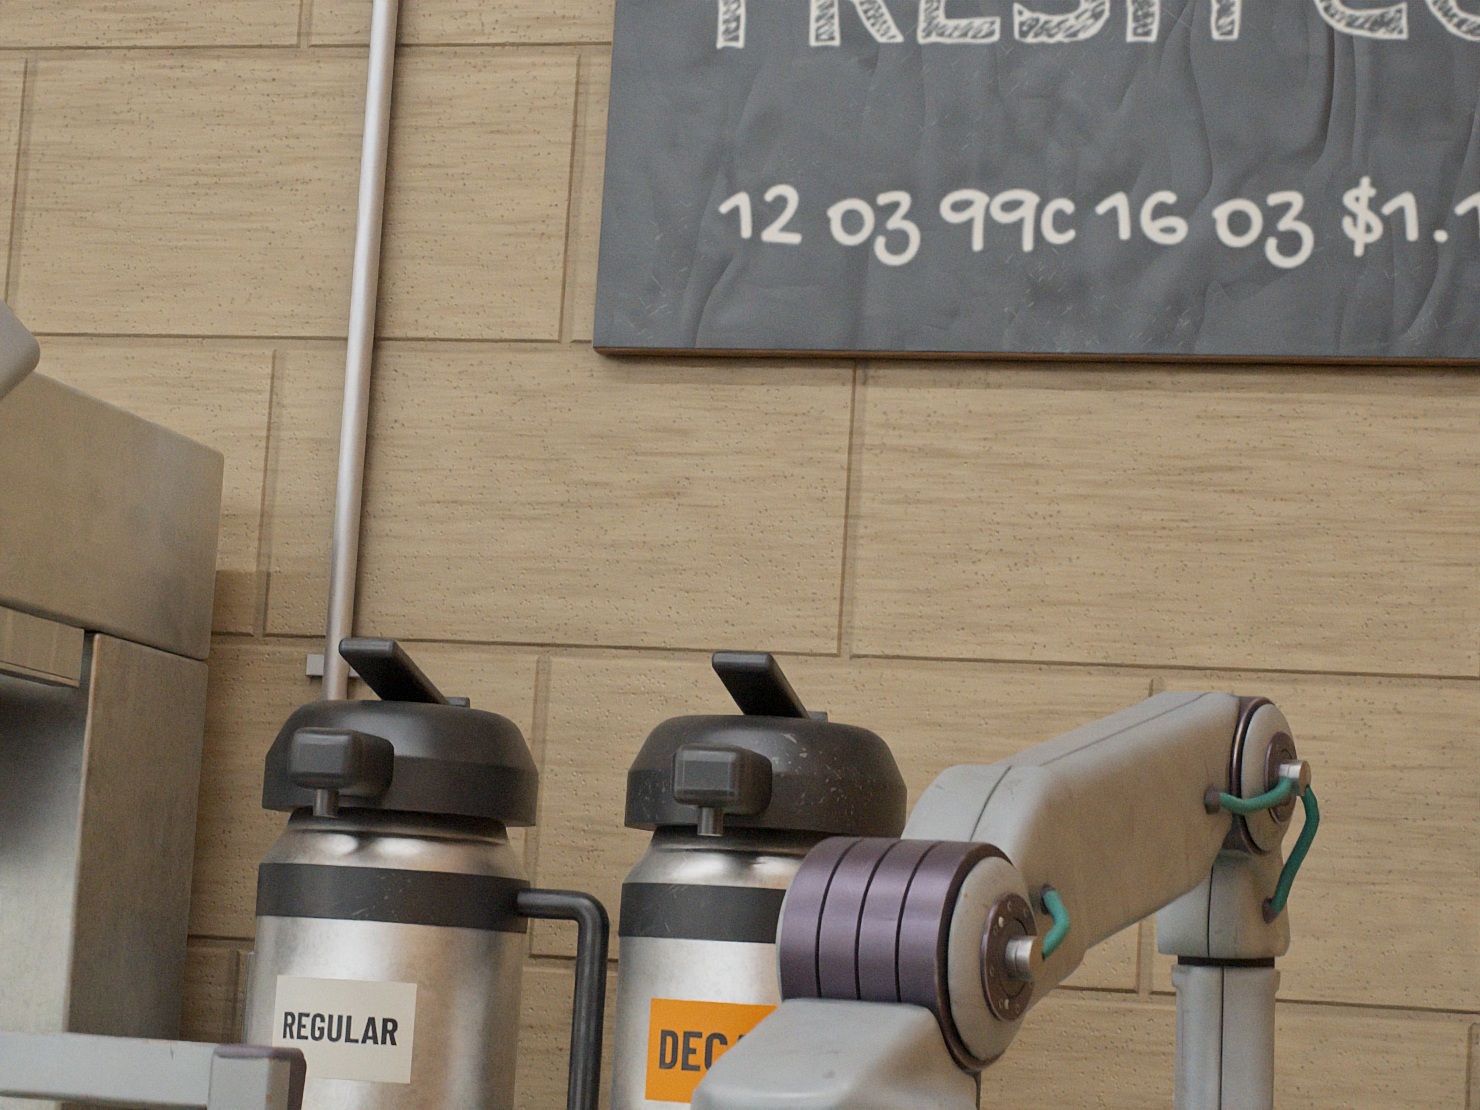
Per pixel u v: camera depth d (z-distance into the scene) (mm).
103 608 2203
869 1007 1241
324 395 2444
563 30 2436
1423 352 2240
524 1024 2348
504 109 2439
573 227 2415
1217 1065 1527
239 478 2451
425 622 2403
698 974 1967
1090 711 2283
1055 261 2307
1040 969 1260
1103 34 2320
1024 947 1255
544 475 2396
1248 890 1527
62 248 2508
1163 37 2309
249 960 2355
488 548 2399
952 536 2321
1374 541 2253
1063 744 1421
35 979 2179
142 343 2483
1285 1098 2220
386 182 2454
